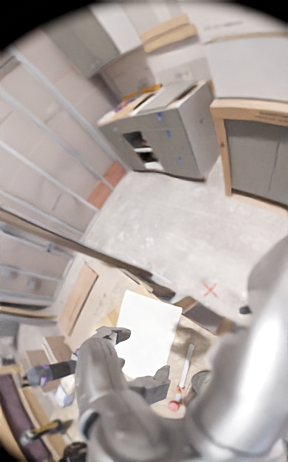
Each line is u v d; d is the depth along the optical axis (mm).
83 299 984
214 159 1468
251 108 482
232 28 303
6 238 1189
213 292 1142
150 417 60
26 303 1553
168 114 813
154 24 397
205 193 1458
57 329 1754
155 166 1707
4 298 1279
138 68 866
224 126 677
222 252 1213
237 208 1272
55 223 1656
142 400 78
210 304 1121
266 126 547
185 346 374
